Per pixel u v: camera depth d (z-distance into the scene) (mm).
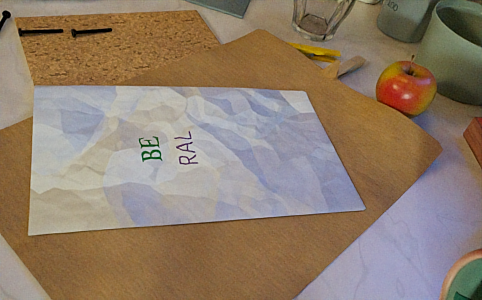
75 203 370
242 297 344
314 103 526
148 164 413
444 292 349
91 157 405
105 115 440
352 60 586
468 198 473
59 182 380
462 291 356
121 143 423
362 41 652
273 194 419
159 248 358
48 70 470
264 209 404
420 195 462
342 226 411
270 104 506
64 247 342
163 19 579
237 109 488
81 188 381
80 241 348
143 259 349
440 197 465
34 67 469
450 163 506
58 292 318
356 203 431
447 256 415
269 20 638
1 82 449
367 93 566
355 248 400
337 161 466
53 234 348
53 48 496
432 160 485
